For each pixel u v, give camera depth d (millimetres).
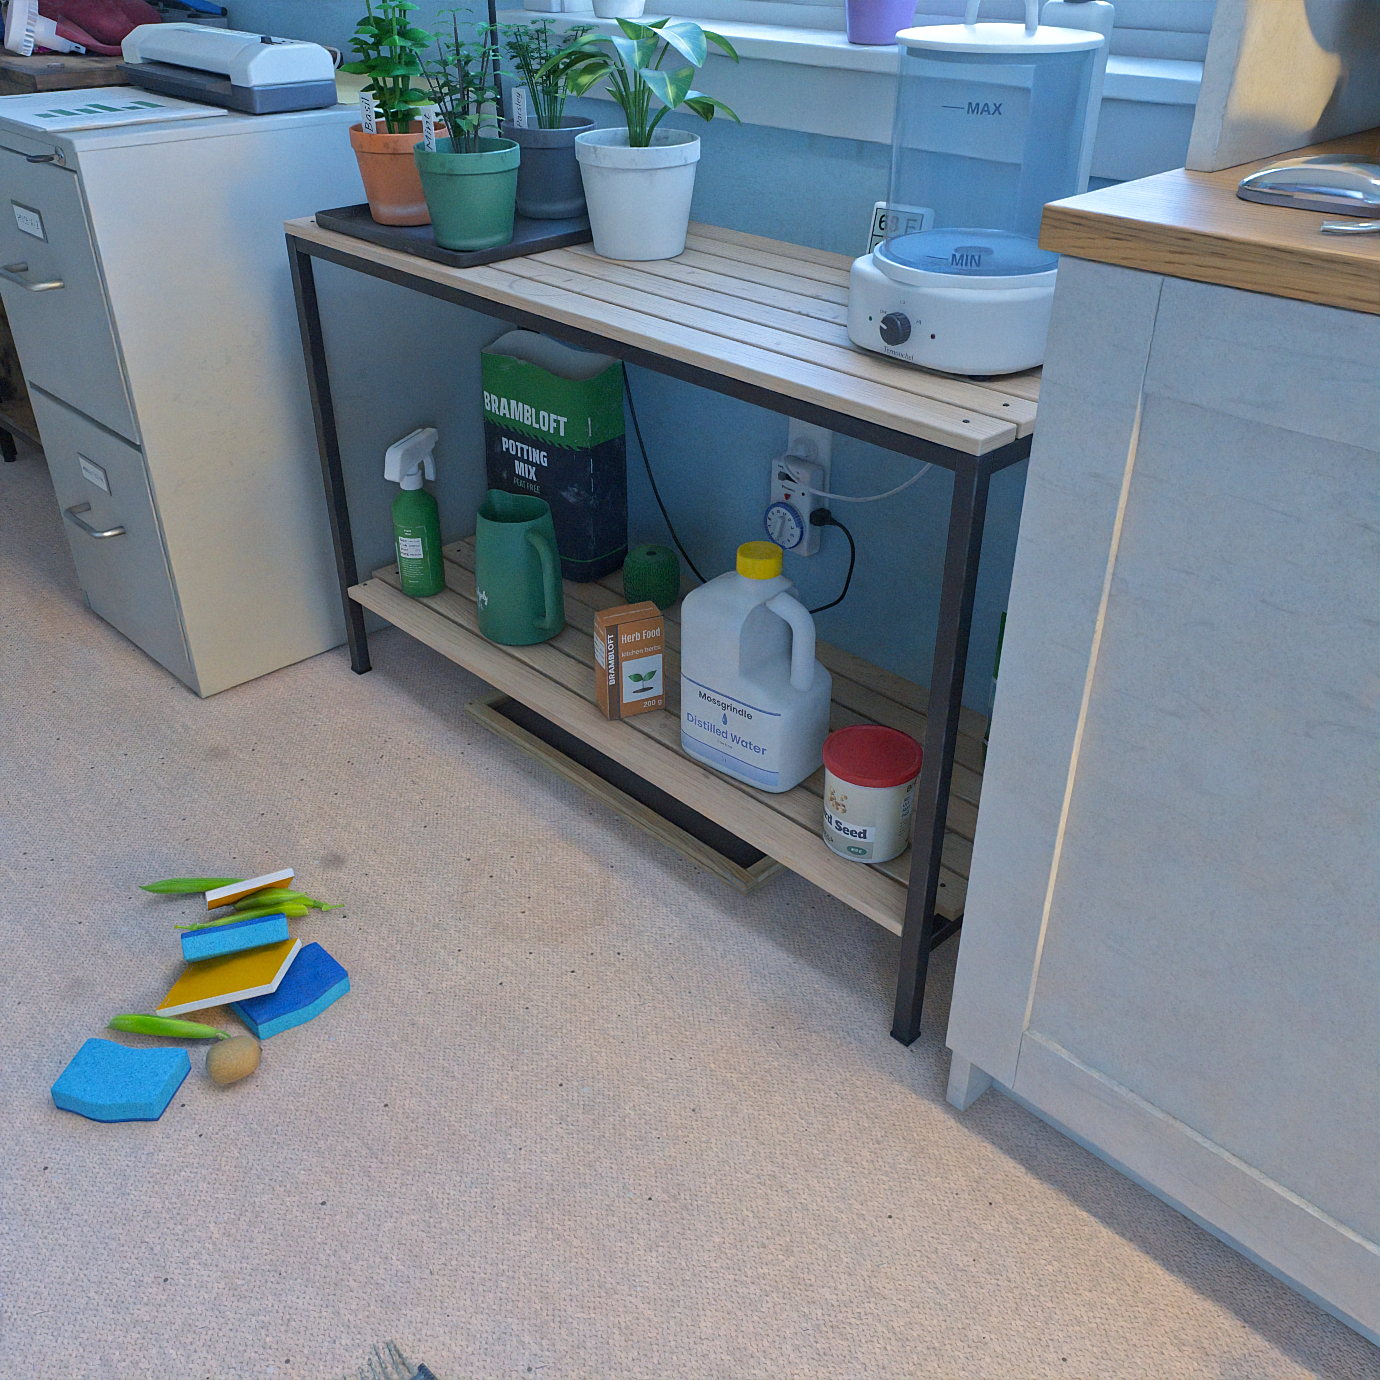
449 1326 1030
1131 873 955
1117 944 989
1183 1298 1054
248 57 1571
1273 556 791
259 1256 1083
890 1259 1081
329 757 1699
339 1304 1046
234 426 1695
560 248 1462
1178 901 934
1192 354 773
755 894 1470
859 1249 1089
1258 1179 965
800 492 1627
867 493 1598
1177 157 1173
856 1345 1018
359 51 1472
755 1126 1195
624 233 1390
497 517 1688
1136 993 993
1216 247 727
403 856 1526
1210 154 868
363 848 1538
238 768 1677
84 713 1787
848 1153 1170
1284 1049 915
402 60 1467
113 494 1762
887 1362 1007
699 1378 995
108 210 1493
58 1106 1208
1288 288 708
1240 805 869
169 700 1817
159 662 1894
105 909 1446
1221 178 856
